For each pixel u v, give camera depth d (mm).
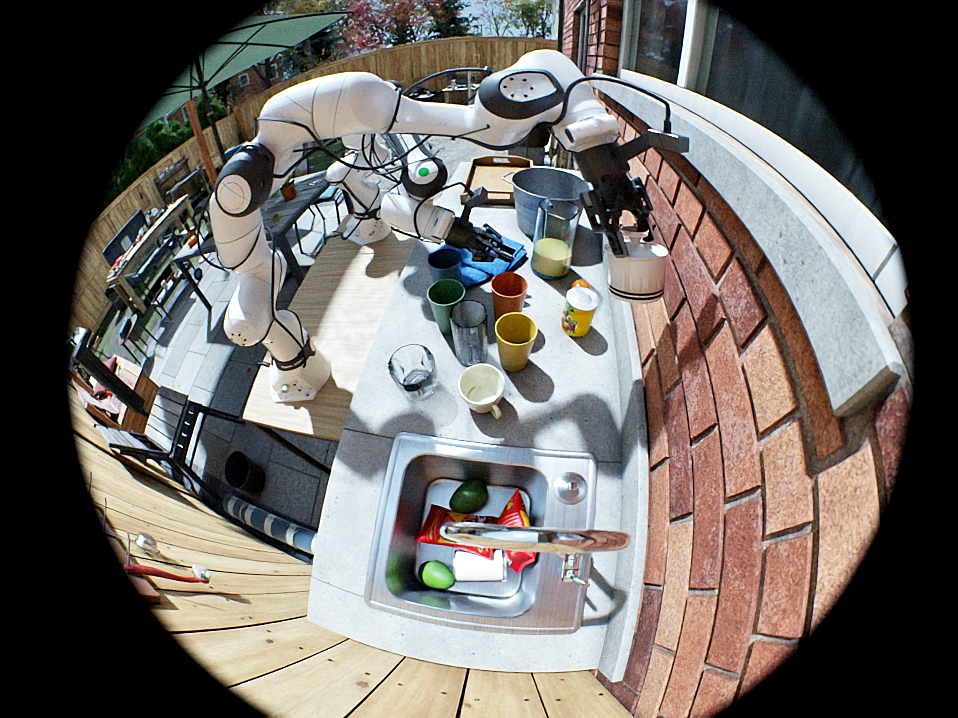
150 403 1380
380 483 592
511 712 243
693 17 213
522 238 1010
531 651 394
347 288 1032
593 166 359
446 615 441
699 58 305
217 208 330
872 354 79
